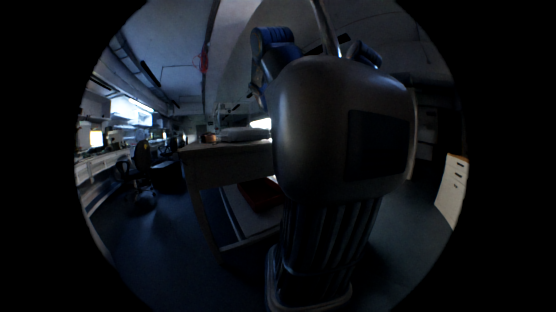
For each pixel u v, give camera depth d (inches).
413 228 21.35
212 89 118.85
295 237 9.99
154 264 15.59
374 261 18.51
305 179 6.33
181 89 156.89
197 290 13.92
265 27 8.79
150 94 116.45
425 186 43.04
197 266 21.35
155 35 35.11
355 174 5.73
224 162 21.44
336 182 5.97
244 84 181.41
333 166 5.78
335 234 8.59
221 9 24.04
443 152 56.35
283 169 7.22
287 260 11.56
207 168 19.90
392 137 5.30
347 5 27.37
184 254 24.07
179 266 19.21
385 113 5.11
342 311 7.95
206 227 20.65
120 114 51.66
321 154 5.78
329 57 5.16
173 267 18.01
